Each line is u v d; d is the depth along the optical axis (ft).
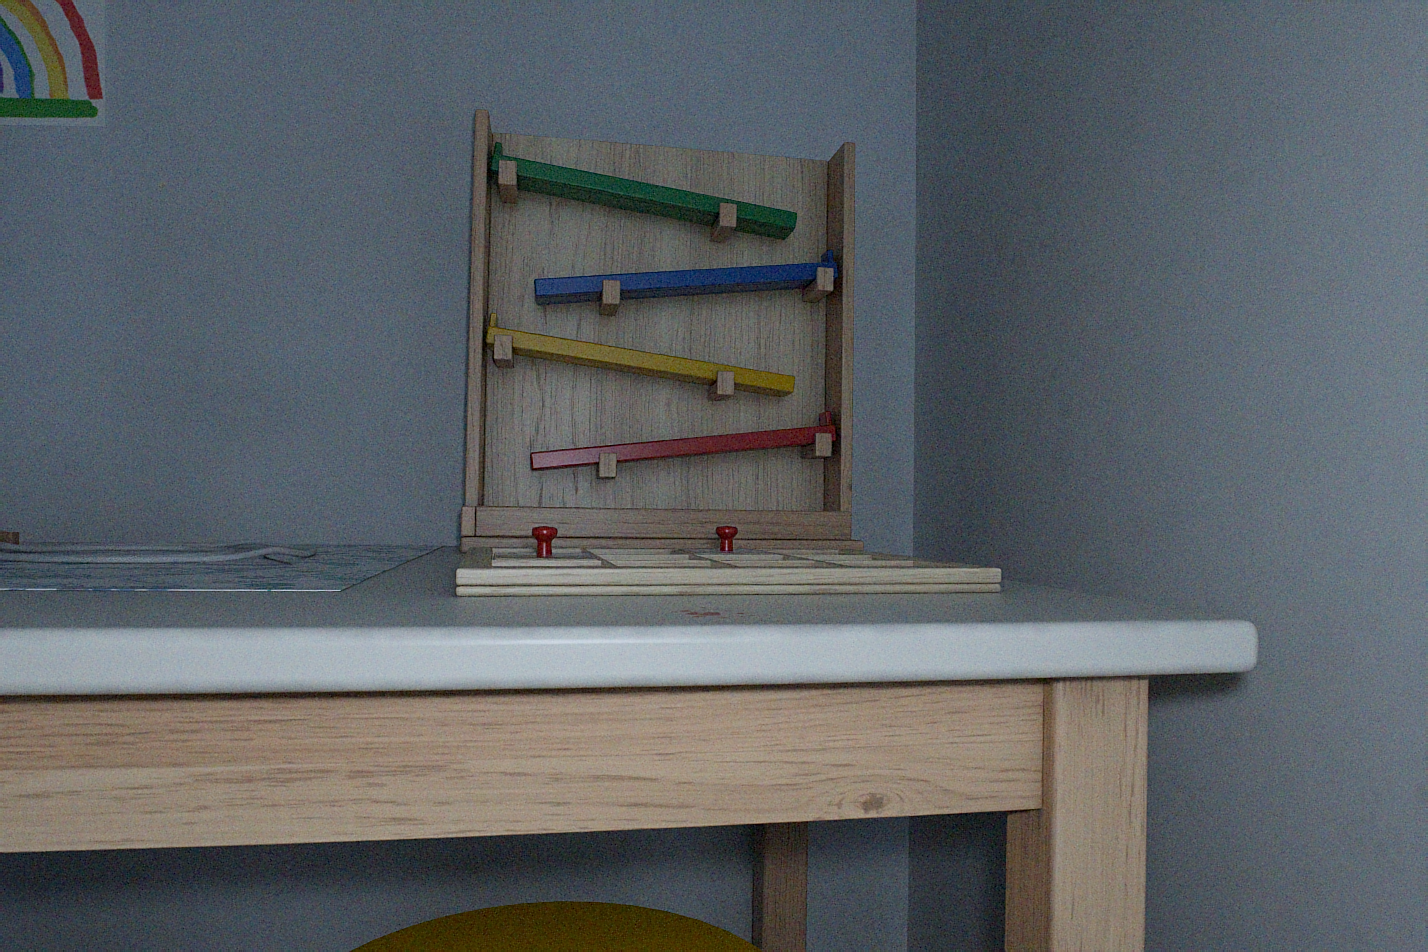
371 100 3.064
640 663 1.062
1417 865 1.382
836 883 3.290
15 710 1.059
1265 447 1.711
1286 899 1.631
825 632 1.107
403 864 3.023
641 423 2.910
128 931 2.866
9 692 0.947
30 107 2.862
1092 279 2.279
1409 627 1.409
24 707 1.061
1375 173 1.483
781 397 2.995
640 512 2.627
